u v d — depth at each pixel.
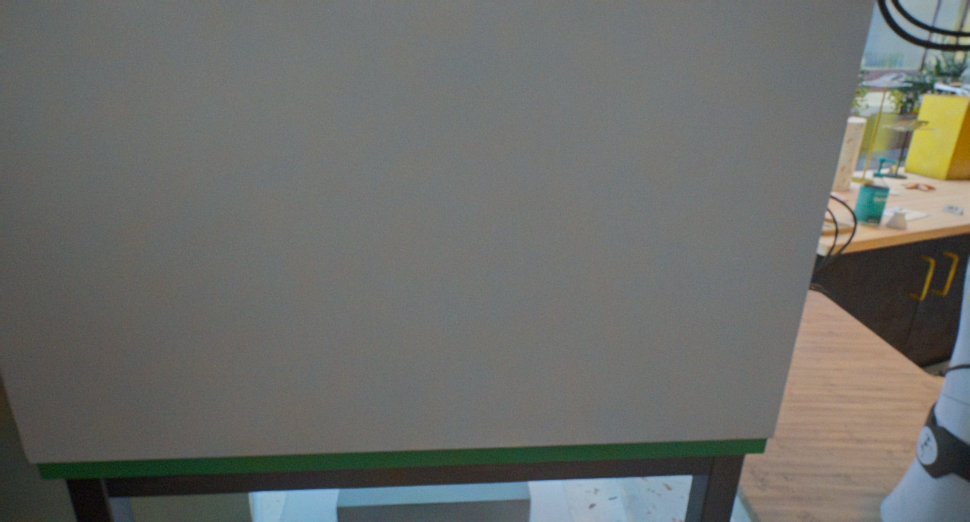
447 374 0.446
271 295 0.412
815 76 0.387
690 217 0.416
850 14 0.375
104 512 0.486
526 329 0.437
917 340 1.803
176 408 0.438
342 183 0.389
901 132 5.314
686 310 0.442
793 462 0.725
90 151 0.370
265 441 0.454
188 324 0.415
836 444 0.759
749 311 0.446
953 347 1.901
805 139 0.402
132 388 0.430
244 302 0.413
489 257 0.415
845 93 0.393
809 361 0.956
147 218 0.387
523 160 0.392
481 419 0.462
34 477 0.980
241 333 0.421
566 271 0.423
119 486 0.478
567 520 1.030
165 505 1.087
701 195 0.411
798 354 0.977
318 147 0.379
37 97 0.356
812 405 0.840
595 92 0.380
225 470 0.468
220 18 0.349
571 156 0.394
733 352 0.458
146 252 0.395
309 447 0.459
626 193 0.406
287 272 0.407
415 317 0.427
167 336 0.417
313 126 0.374
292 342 0.426
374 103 0.372
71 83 0.355
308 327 0.423
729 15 0.370
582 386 0.459
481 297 0.425
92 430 0.439
